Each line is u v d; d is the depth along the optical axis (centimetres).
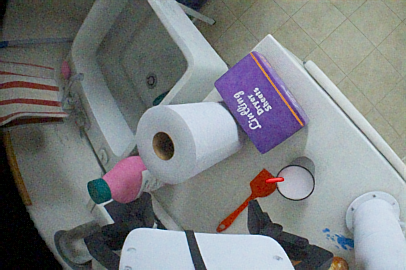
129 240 9.9
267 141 49.0
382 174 51.7
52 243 26.4
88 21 76.9
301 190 45.3
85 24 76.4
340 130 53.8
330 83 66.6
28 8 65.7
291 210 54.8
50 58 75.6
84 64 82.3
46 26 79.9
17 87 30.0
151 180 48.7
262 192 55.5
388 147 63.5
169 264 8.9
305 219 54.1
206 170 58.6
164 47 103.4
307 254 14.5
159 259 9.1
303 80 55.5
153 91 103.6
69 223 41.1
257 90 49.7
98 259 8.4
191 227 59.1
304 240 15.6
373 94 139.8
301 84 55.5
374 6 141.3
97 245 9.1
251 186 56.1
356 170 52.8
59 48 85.4
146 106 104.0
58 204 41.9
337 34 144.4
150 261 8.7
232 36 155.0
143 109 101.2
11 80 27.4
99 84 84.8
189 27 90.8
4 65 25.5
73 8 104.1
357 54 142.1
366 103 140.3
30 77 36.5
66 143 62.8
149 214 16.0
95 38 86.4
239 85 50.3
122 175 40.3
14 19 50.8
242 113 50.0
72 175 56.7
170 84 102.0
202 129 38.0
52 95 44.4
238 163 57.3
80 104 72.8
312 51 146.5
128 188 41.0
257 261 11.1
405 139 135.5
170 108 35.5
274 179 43.7
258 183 55.8
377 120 138.8
